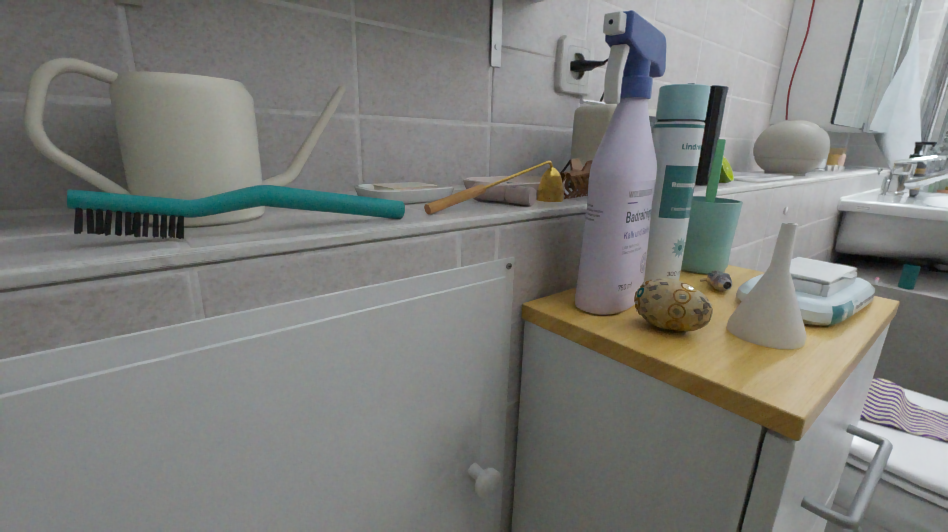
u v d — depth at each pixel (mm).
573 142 644
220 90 311
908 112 1630
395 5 495
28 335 220
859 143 1888
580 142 633
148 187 308
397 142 537
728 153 1159
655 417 360
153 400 254
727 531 328
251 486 305
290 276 297
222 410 281
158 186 307
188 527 284
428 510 429
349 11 465
